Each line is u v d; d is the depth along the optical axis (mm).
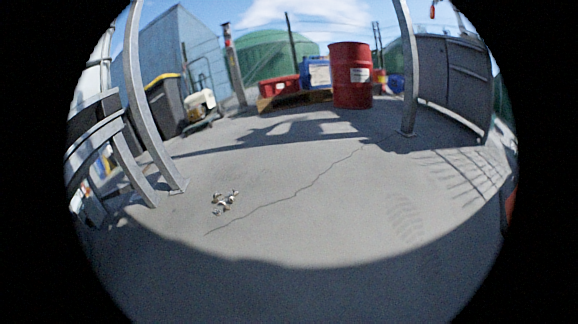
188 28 1254
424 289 103
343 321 122
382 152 516
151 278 164
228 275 230
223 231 337
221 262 258
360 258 229
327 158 546
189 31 1321
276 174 516
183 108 1591
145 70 1143
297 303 174
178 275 207
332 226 311
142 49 853
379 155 504
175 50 1205
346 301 159
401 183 364
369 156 510
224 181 529
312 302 172
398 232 246
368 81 909
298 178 479
